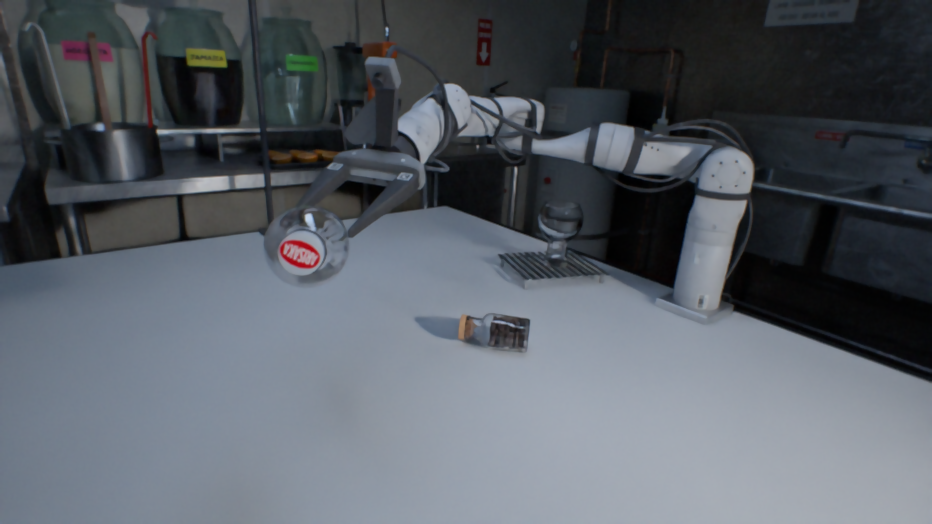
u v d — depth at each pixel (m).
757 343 0.956
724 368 0.865
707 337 0.971
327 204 2.549
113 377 0.765
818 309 2.405
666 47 2.798
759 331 1.005
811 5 2.222
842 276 1.804
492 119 0.912
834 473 0.634
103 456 0.609
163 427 0.663
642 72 2.941
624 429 0.699
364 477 0.596
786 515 0.567
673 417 0.729
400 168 0.639
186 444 0.635
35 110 1.788
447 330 0.954
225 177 1.621
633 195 3.130
